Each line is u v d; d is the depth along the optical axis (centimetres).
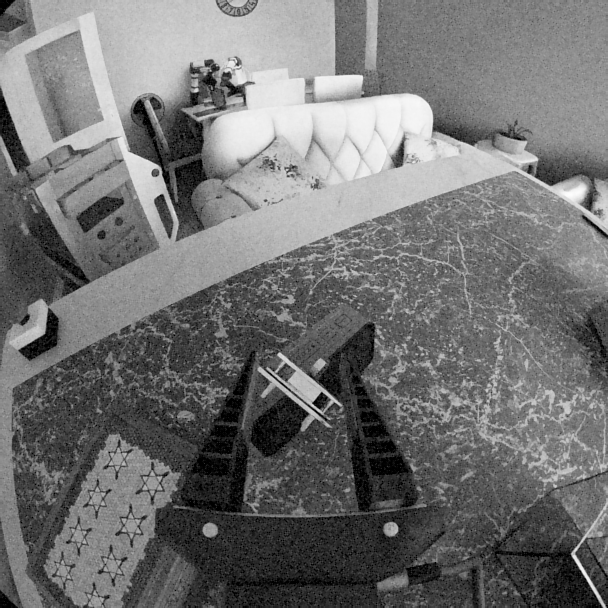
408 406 29.5
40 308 34.0
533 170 184.3
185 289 42.6
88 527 14.1
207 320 38.3
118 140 73.3
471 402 29.2
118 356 34.4
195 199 121.8
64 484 16.3
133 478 17.4
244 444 13.5
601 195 126.6
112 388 31.2
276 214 55.5
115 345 35.6
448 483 23.6
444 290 40.7
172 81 240.3
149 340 36.2
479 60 180.1
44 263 159.0
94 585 11.0
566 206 61.6
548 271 43.3
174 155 216.9
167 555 14.0
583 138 140.9
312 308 39.2
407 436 27.3
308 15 250.4
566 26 96.9
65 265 113.4
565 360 31.3
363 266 44.5
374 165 166.6
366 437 13.9
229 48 244.1
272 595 5.9
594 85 109.0
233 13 213.0
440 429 27.5
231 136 115.8
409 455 26.0
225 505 9.6
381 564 7.1
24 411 27.6
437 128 264.7
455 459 25.2
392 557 7.3
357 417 13.7
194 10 192.9
